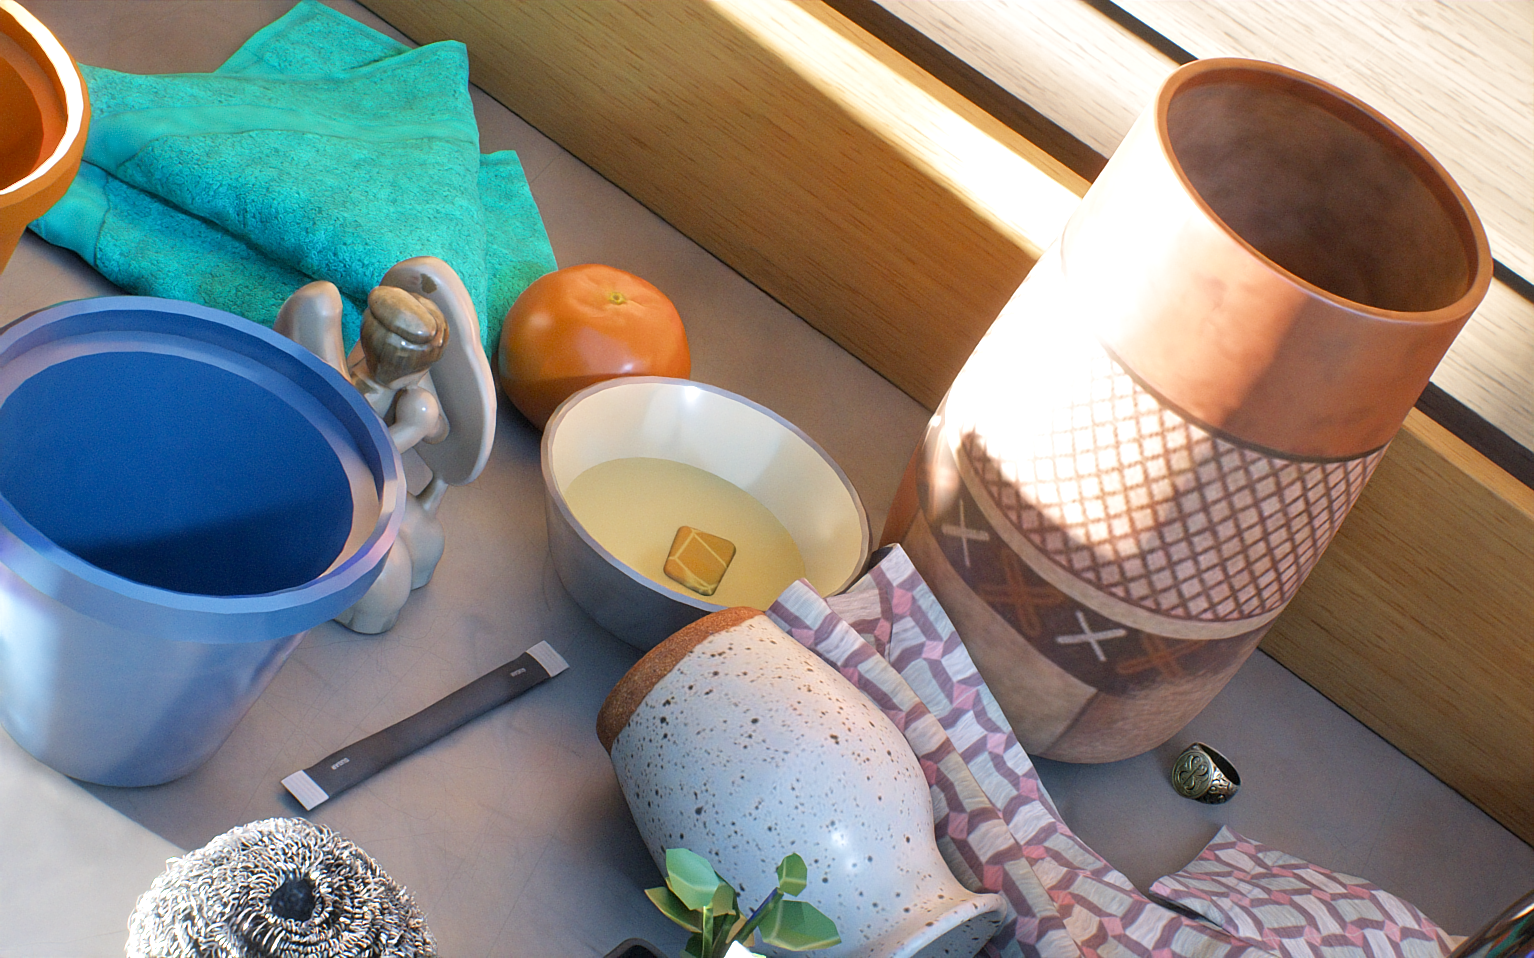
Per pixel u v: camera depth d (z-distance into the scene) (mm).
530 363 916
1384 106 932
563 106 1068
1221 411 792
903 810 761
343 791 788
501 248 975
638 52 1039
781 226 1035
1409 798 961
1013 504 840
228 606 682
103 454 771
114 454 773
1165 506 814
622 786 789
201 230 932
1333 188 863
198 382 768
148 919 683
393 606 833
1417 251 846
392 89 1039
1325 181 863
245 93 973
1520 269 928
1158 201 783
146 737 733
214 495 782
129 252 912
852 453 996
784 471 912
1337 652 977
